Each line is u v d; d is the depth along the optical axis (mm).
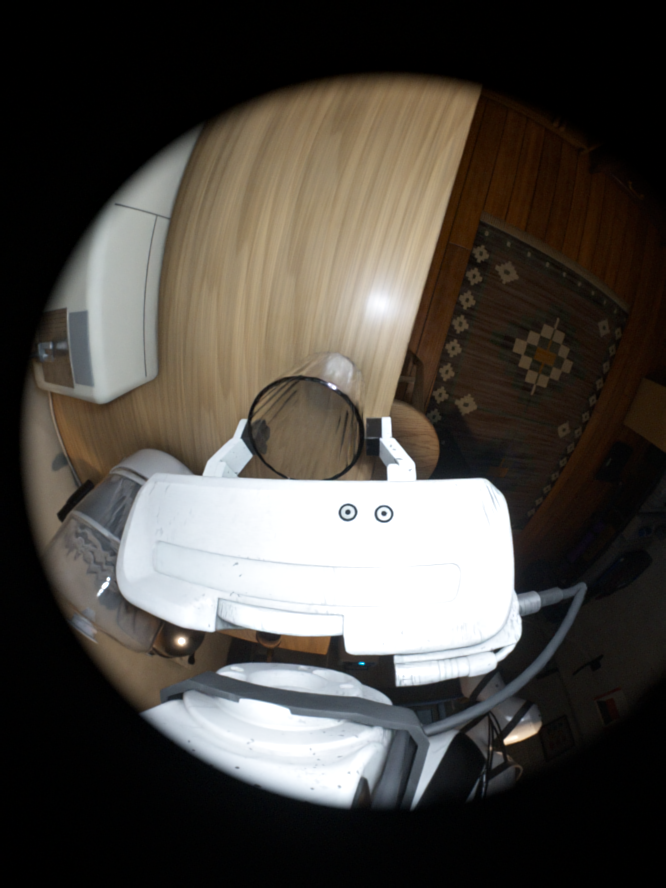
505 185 583
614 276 736
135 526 81
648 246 611
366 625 74
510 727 275
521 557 1702
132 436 220
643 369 976
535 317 859
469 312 851
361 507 102
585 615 1814
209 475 114
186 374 196
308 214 142
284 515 98
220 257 149
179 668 511
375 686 1538
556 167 497
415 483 110
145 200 73
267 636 436
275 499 102
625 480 1418
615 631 1372
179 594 67
